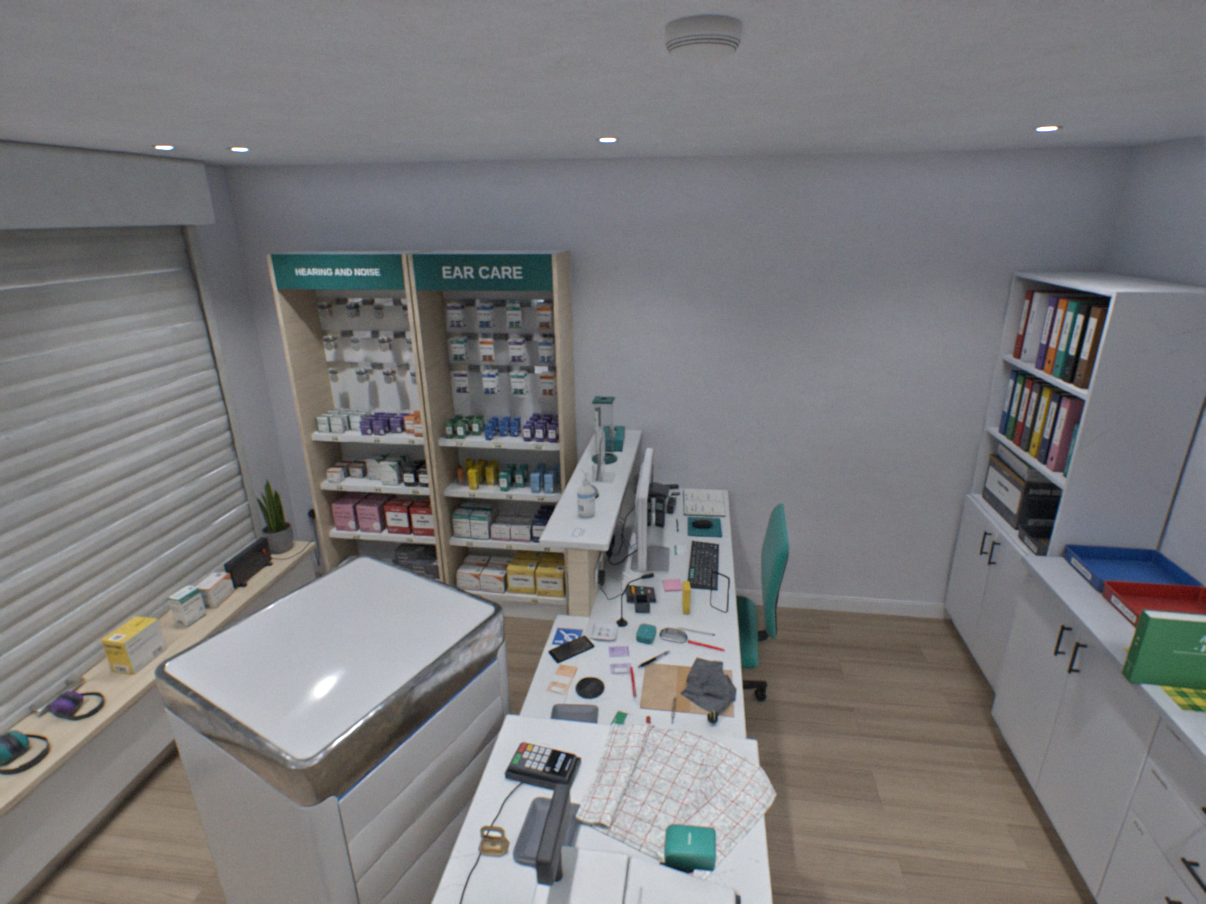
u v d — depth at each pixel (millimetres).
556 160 3055
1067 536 2492
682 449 3462
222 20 842
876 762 2642
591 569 2414
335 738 1539
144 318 2833
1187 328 2185
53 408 2440
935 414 3204
